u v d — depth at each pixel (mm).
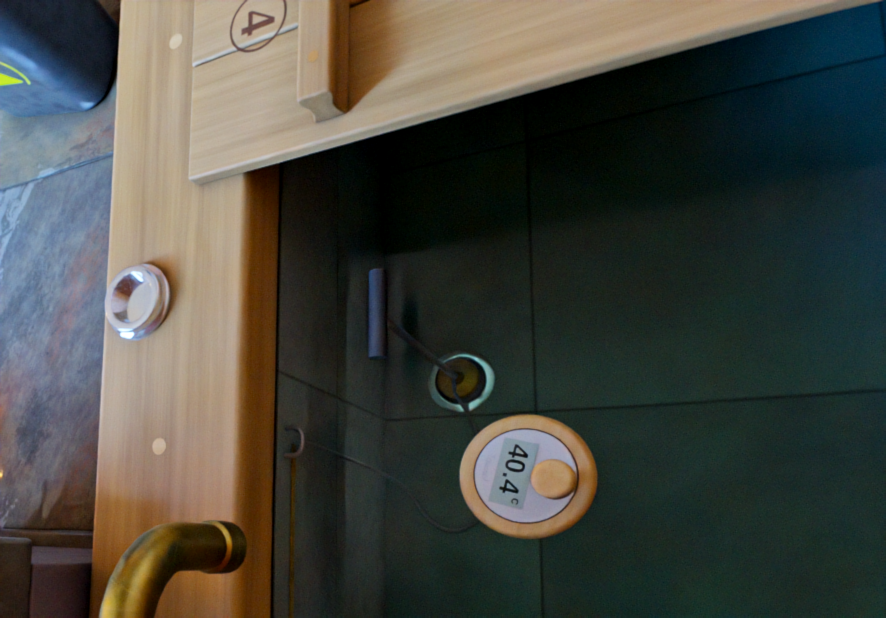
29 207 1534
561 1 470
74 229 1451
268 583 594
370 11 545
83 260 1425
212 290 605
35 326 1473
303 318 677
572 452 534
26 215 1536
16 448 1456
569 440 536
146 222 655
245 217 600
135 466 624
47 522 1383
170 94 660
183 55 658
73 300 1426
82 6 1340
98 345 1374
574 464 532
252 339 592
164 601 589
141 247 654
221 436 581
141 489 617
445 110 507
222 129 605
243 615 558
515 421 556
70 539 1344
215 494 576
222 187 614
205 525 379
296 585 638
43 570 599
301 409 664
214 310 601
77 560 689
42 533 1386
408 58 523
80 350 1397
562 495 490
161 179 652
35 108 1500
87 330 1394
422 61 517
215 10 627
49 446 1407
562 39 466
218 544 376
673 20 433
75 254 1440
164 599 589
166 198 646
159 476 609
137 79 685
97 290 1395
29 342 1476
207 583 569
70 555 846
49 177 1512
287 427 631
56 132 1519
